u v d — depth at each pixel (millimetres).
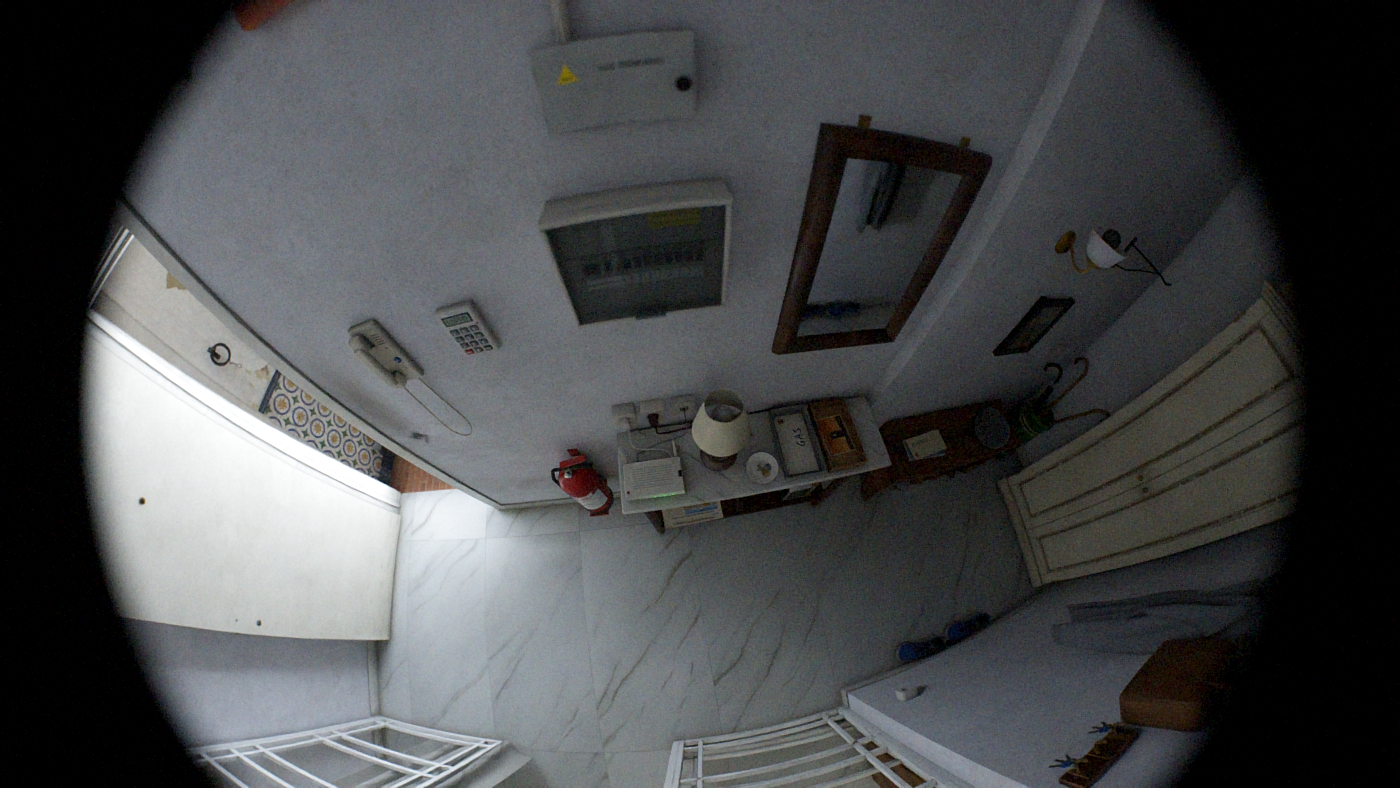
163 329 433
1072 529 1229
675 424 1260
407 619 1483
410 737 1112
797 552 1728
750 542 1765
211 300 340
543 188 476
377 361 642
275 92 170
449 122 339
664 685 1405
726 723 1300
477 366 810
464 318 642
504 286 626
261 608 683
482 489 1565
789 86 385
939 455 1467
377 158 336
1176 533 619
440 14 208
